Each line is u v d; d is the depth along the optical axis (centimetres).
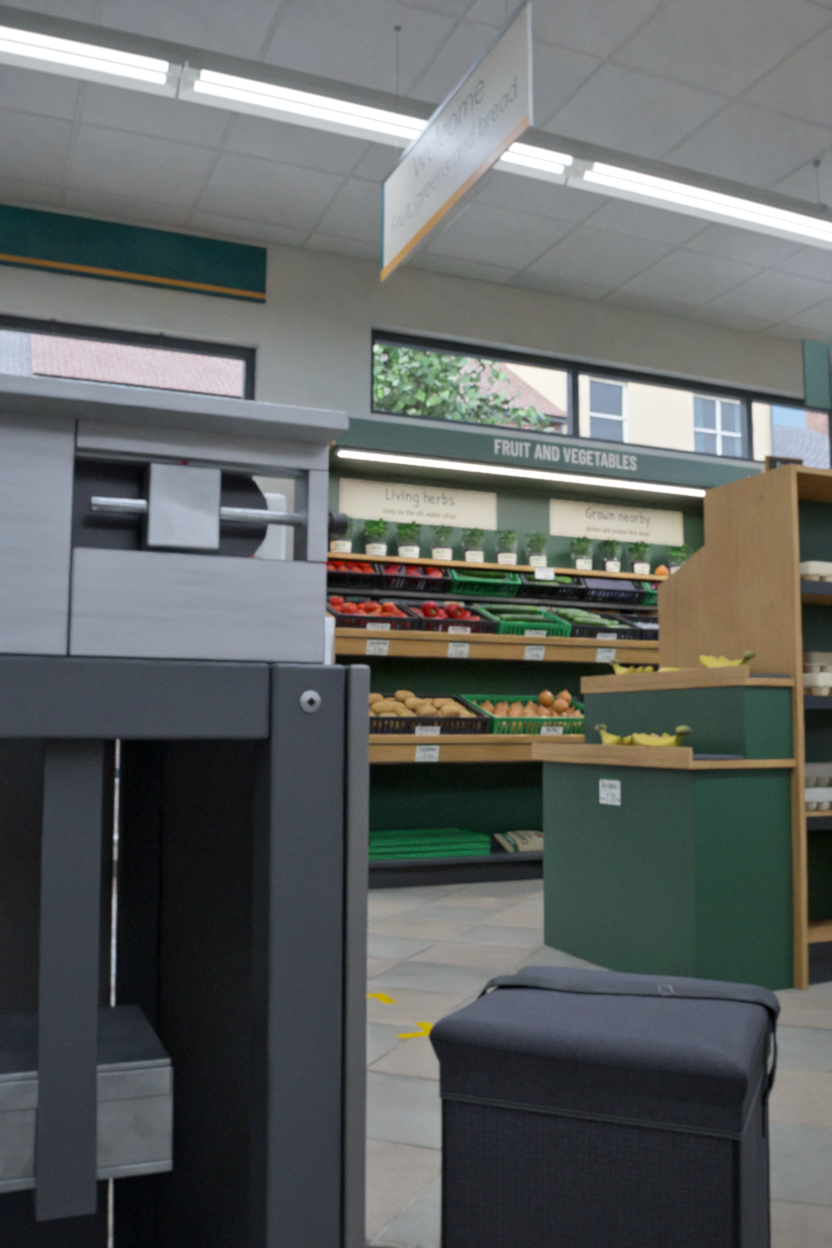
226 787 82.9
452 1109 119.0
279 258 548.7
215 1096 83.0
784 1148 174.5
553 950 336.1
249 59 355.7
